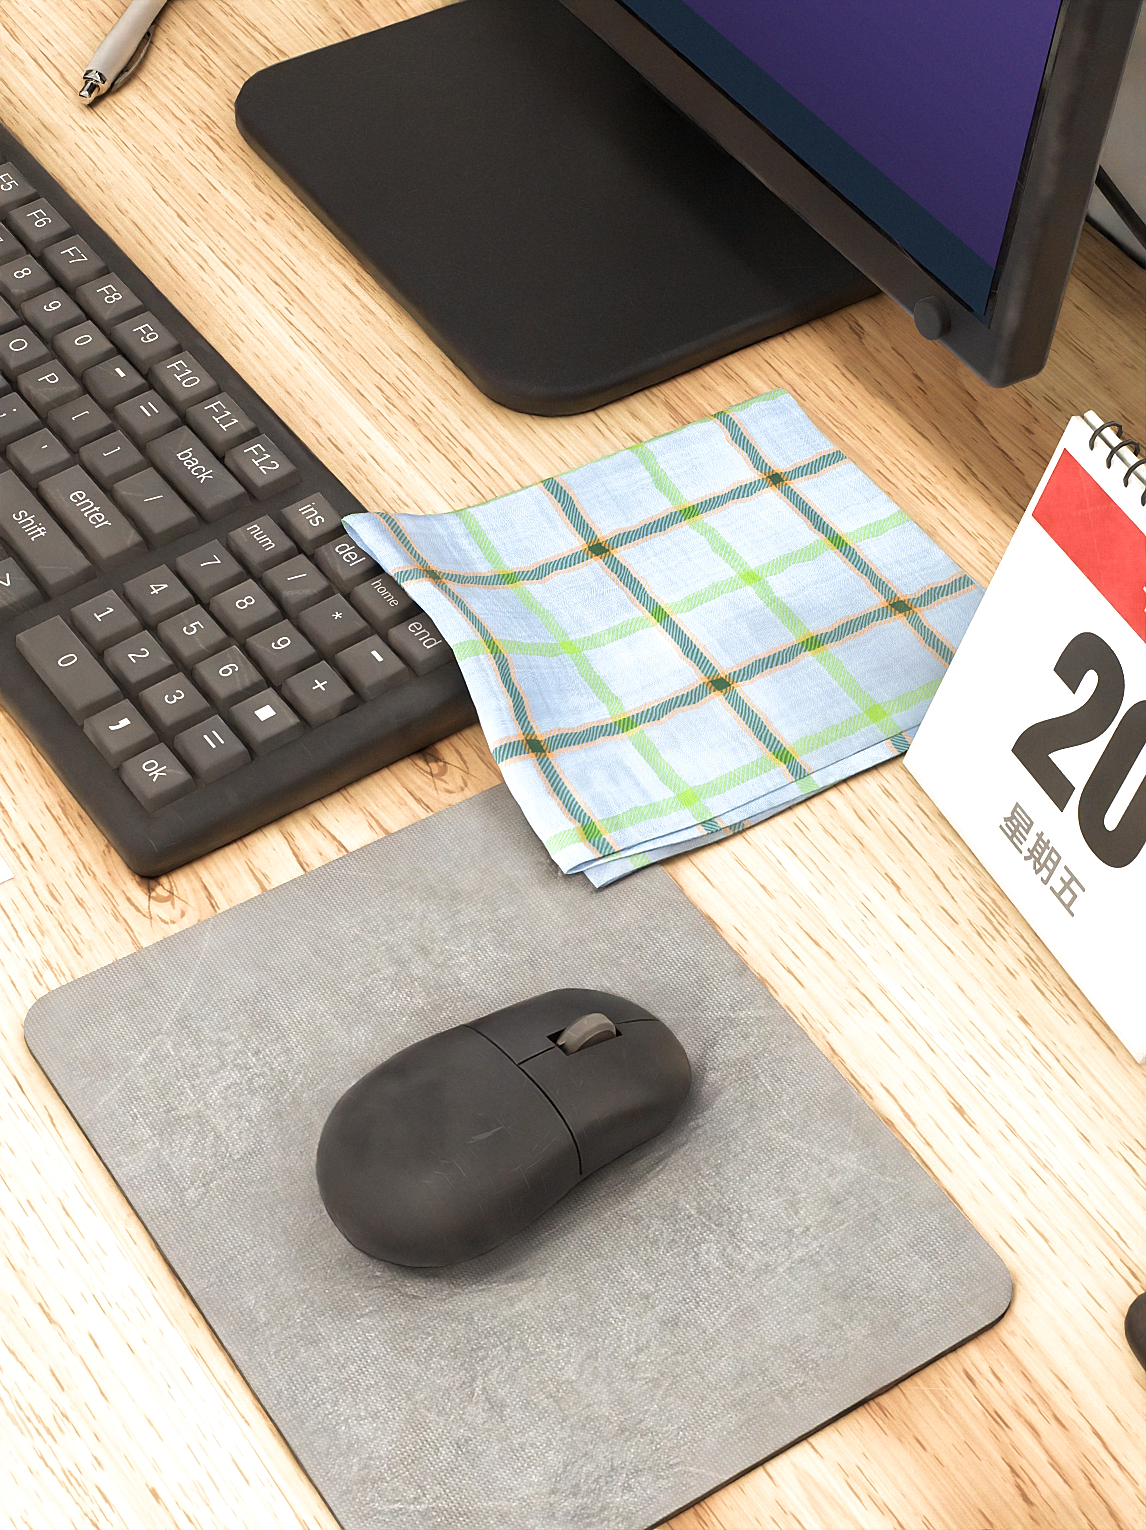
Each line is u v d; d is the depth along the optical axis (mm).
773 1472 742
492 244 1055
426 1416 744
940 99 831
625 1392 751
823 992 846
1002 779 867
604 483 976
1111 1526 736
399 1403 746
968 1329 768
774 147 910
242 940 846
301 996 833
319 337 1035
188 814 864
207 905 859
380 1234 754
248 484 951
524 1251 778
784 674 926
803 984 848
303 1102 808
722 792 891
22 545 928
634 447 988
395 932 850
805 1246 783
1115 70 789
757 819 887
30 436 961
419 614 908
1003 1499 739
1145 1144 815
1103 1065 833
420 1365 754
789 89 891
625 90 1122
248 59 1146
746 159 925
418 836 875
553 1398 749
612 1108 775
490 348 1016
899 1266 780
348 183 1076
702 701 916
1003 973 854
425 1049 782
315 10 1171
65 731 885
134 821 862
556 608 939
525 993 837
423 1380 751
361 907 856
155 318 999
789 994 845
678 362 1021
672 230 1065
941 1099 822
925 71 832
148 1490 732
